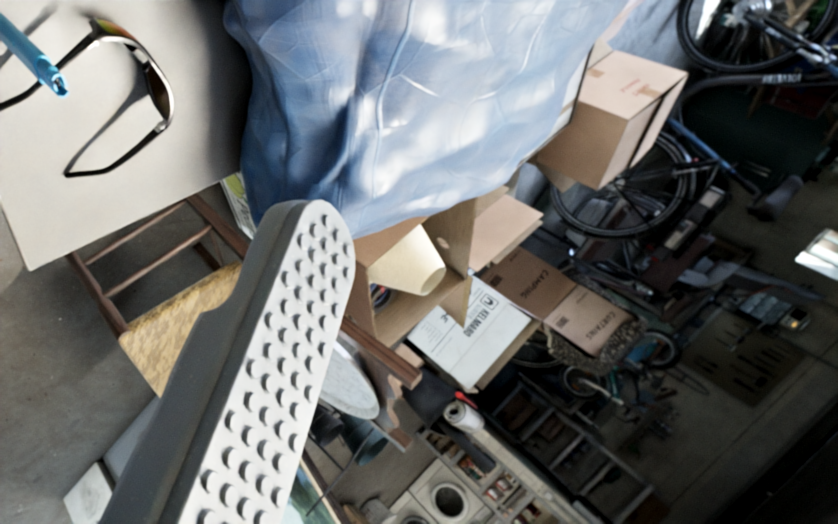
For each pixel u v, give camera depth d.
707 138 4.768
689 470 6.347
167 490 0.071
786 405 6.122
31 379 1.908
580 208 4.466
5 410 1.921
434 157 0.603
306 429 0.088
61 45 0.535
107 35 0.495
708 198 2.991
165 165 0.699
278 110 0.582
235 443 0.076
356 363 1.253
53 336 1.850
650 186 5.557
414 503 7.215
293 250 0.093
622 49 3.219
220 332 0.086
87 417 2.228
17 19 0.498
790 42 2.840
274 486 0.080
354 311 1.535
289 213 0.099
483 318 3.614
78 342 1.940
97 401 2.205
